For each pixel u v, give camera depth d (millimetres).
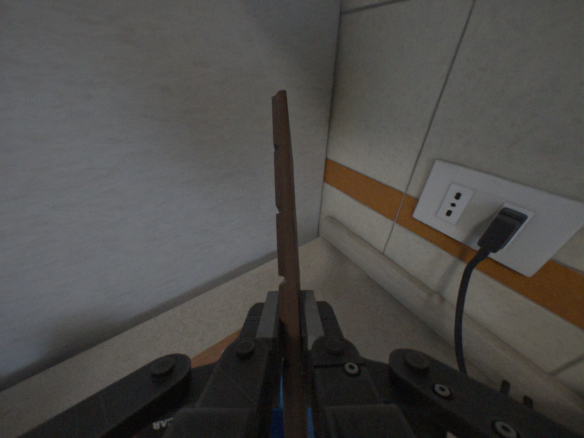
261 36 236
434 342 281
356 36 272
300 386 67
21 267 215
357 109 305
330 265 389
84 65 175
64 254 230
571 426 198
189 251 317
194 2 193
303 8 246
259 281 359
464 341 260
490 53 180
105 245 249
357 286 352
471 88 197
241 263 393
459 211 227
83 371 253
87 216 225
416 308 305
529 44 161
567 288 185
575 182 164
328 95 323
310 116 323
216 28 211
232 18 214
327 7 261
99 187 219
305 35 262
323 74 301
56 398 233
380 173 307
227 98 247
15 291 221
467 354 262
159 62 199
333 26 276
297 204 401
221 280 384
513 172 191
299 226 437
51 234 215
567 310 190
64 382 244
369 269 362
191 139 246
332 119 351
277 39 247
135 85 198
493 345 234
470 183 212
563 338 198
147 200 251
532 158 179
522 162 184
